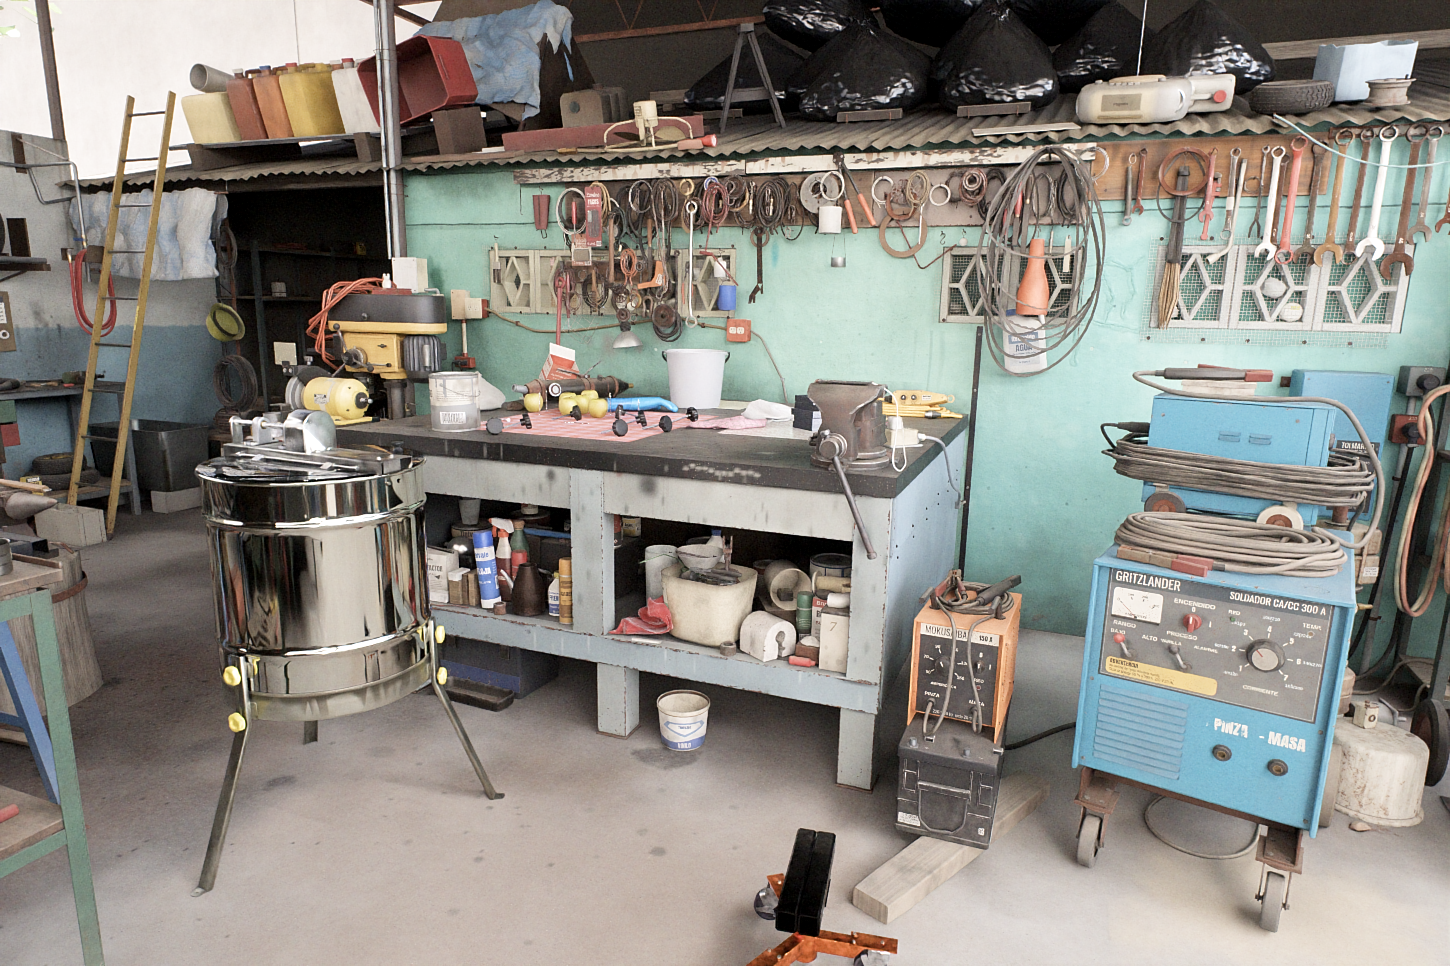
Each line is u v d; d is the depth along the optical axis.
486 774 2.527
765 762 2.746
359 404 3.242
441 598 3.097
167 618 3.880
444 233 4.696
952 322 3.822
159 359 6.325
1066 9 5.289
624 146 4.476
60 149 5.594
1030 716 3.090
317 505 2.063
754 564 3.197
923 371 3.897
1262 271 3.401
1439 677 3.032
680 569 2.902
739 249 4.107
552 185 4.406
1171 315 3.464
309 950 1.919
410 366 4.282
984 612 2.353
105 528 5.086
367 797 2.513
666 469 2.598
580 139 4.602
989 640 2.260
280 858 2.233
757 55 4.585
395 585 2.228
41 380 5.461
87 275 5.337
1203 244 3.412
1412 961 1.946
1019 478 3.829
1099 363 3.627
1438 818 2.505
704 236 4.159
